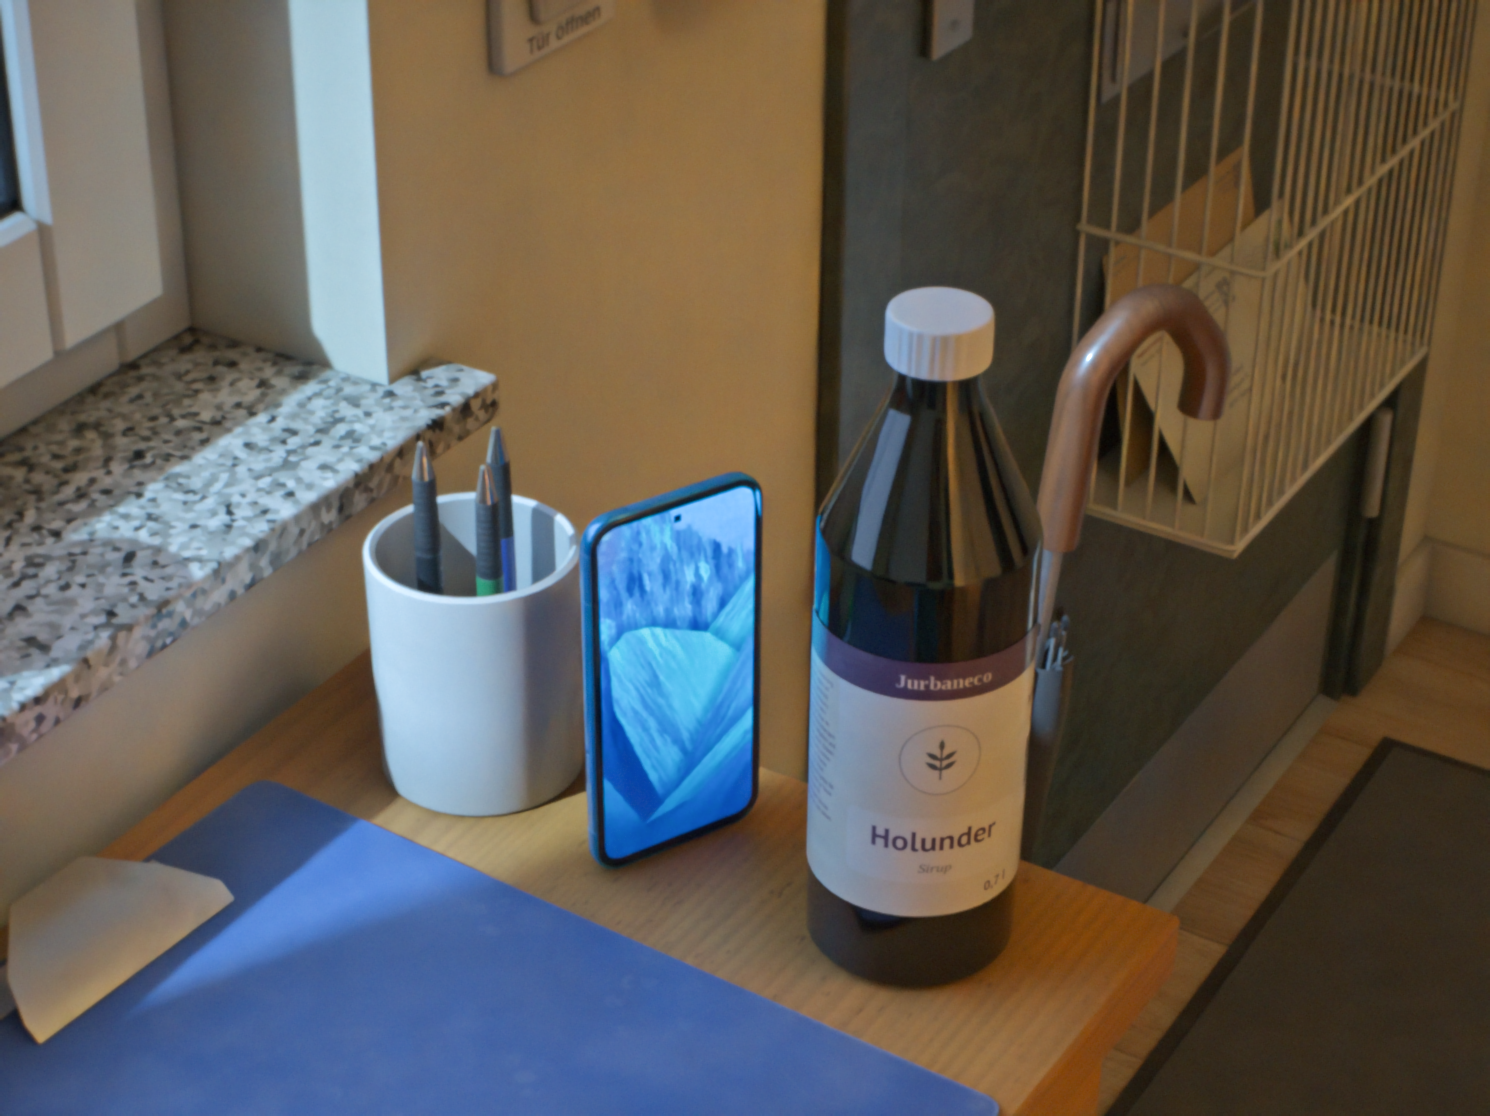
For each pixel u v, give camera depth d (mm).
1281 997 2269
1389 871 2400
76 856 1109
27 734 1004
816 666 982
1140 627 2119
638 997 1026
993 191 1654
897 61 1442
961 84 1573
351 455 1135
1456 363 2582
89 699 1028
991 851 1007
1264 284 1732
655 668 1046
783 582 1561
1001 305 1717
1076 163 1743
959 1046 1011
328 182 1142
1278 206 2036
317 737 1155
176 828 1106
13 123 1071
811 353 1500
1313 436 1911
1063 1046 1012
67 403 1170
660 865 1091
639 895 1077
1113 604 2053
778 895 1078
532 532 1115
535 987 1029
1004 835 1009
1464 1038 2231
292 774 1135
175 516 1098
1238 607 2307
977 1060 1006
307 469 1126
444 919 1059
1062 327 1808
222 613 1140
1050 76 1669
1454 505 2661
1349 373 1940
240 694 1168
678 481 1424
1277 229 2035
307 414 1162
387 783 1131
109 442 1144
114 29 1086
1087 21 1688
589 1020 1015
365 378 1189
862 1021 1022
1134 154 1817
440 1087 986
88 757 1096
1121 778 2194
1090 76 1718
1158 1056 2215
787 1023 1016
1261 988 2277
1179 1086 2184
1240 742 2428
